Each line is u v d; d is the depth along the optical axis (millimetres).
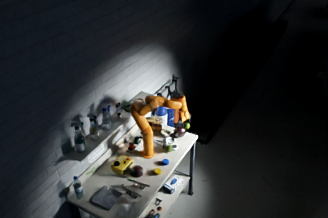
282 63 6626
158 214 3077
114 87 2705
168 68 3544
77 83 2275
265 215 3455
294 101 5387
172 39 3429
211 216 3448
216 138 4567
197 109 4868
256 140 4525
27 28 1777
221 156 4248
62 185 2453
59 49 2032
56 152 2284
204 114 4919
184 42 3731
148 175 2742
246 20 5965
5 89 1762
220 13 4563
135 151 3003
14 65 1770
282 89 5726
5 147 1873
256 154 4278
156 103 2580
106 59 2497
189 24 3713
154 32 3043
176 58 3658
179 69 3824
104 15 2327
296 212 3486
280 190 3749
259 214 3466
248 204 3580
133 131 3190
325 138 4555
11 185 1997
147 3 2792
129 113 2804
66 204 2568
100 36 2354
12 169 1968
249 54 7000
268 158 4211
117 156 2946
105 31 2389
